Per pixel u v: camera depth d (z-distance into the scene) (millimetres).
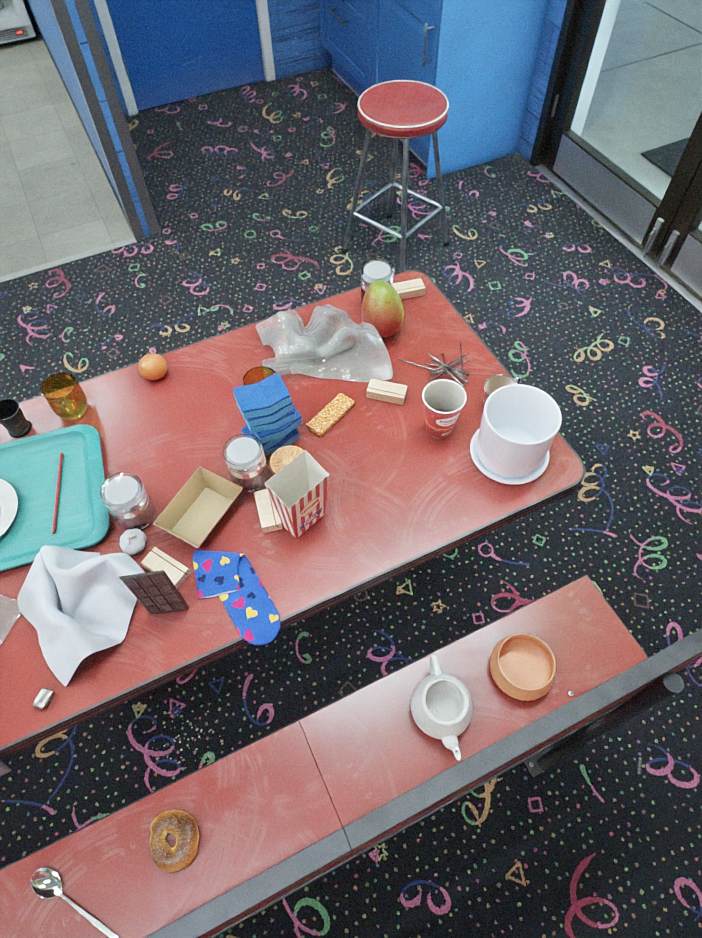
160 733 1733
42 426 1398
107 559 1126
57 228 2990
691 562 1985
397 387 1411
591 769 1664
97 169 3258
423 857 1562
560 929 1478
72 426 1371
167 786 1257
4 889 1165
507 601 1925
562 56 2767
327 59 3791
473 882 1531
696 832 1581
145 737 1728
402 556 1207
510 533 2053
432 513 1258
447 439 1358
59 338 2584
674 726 1719
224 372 1477
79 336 2588
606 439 2254
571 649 1392
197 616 1148
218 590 1168
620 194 2798
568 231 2908
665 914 1490
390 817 861
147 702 1779
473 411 1399
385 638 1868
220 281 2760
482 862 1554
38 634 1118
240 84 3695
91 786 1663
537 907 1502
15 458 1347
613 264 2775
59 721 1051
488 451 1258
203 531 1244
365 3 3042
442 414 1269
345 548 1219
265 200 3083
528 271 2760
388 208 2935
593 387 2388
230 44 3508
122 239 2935
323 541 1228
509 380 1378
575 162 2973
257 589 1171
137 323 2624
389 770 1264
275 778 1260
